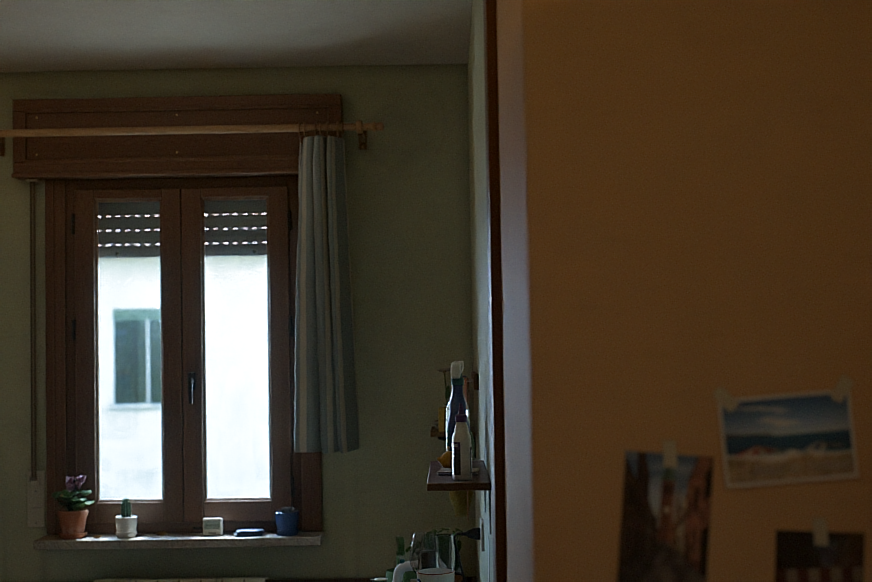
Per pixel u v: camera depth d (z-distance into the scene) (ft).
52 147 17.493
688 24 5.315
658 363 5.265
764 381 5.257
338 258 16.787
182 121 17.485
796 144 5.291
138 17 15.068
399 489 17.572
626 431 5.256
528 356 5.337
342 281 16.838
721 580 5.230
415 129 17.751
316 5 14.676
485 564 12.708
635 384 5.263
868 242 5.273
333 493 17.581
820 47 5.305
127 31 15.712
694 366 5.263
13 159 17.471
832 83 5.299
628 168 5.296
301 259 16.825
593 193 5.294
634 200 5.291
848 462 5.237
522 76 5.428
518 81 5.725
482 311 12.282
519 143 5.728
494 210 7.911
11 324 17.717
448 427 11.729
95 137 17.491
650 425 5.256
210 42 16.338
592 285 5.280
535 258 5.287
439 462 12.333
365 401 17.622
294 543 17.007
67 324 17.708
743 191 5.287
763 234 5.279
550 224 5.291
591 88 5.310
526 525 5.675
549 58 5.316
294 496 17.585
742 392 5.257
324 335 16.659
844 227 5.277
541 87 5.312
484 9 8.217
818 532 5.230
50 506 17.557
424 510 17.558
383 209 17.716
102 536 17.355
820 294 5.268
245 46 16.583
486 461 11.766
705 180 5.290
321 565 17.547
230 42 16.356
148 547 17.029
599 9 5.321
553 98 5.310
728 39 5.311
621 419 5.258
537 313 5.278
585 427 5.259
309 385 16.629
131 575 17.572
